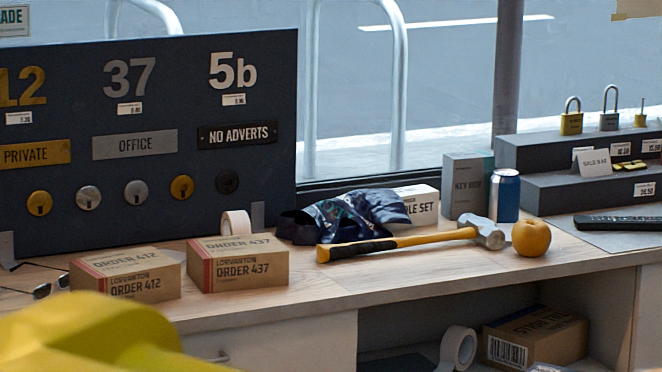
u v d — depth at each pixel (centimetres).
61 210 315.7
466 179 344.8
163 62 317.2
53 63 307.1
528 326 343.7
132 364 104.6
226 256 297.9
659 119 377.8
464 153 347.3
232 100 326.1
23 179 310.5
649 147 371.7
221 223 321.6
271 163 333.9
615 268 339.7
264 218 336.6
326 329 300.7
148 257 296.3
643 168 364.2
